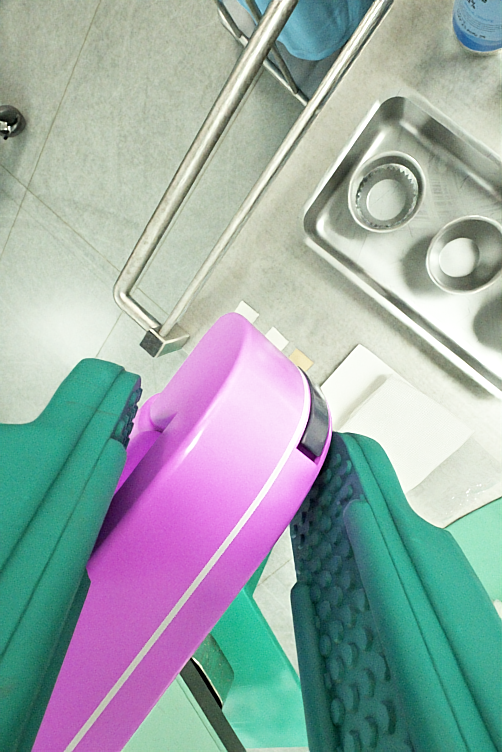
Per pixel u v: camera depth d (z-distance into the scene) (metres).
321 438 0.074
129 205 1.393
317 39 0.832
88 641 0.059
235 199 1.273
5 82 1.409
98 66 1.290
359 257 0.372
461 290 0.320
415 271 0.361
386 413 0.386
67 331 1.635
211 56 1.177
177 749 0.440
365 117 0.312
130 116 1.303
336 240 0.375
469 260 0.342
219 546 0.065
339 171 0.337
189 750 0.452
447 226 0.308
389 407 0.384
